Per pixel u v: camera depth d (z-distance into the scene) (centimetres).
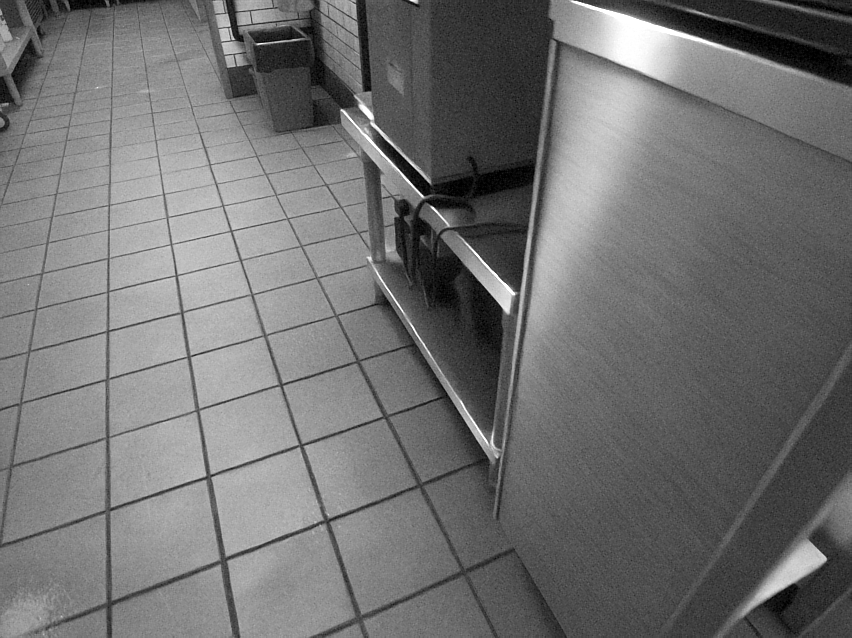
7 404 131.9
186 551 103.4
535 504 80.8
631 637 64.8
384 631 92.4
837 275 31.4
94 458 119.8
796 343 35.1
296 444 122.5
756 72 32.2
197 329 152.7
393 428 126.2
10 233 194.1
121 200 211.8
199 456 120.1
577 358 59.8
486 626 92.9
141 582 98.9
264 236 190.0
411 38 84.7
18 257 182.0
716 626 49.1
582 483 66.1
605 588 67.7
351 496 112.4
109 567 101.4
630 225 46.6
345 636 91.9
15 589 97.7
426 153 91.5
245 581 99.1
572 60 47.6
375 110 109.6
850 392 32.1
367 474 116.4
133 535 105.9
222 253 182.1
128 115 284.0
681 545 51.5
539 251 61.2
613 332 52.7
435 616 94.2
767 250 35.2
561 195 54.5
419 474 116.3
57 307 160.9
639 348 49.8
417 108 89.9
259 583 98.8
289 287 167.2
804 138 30.7
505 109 90.6
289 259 178.9
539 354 67.5
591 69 45.7
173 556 102.7
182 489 113.8
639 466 54.5
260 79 253.0
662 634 57.8
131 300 163.1
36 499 111.9
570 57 47.7
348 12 234.7
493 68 85.5
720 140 36.3
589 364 58.0
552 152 54.0
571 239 55.0
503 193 95.3
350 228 193.5
